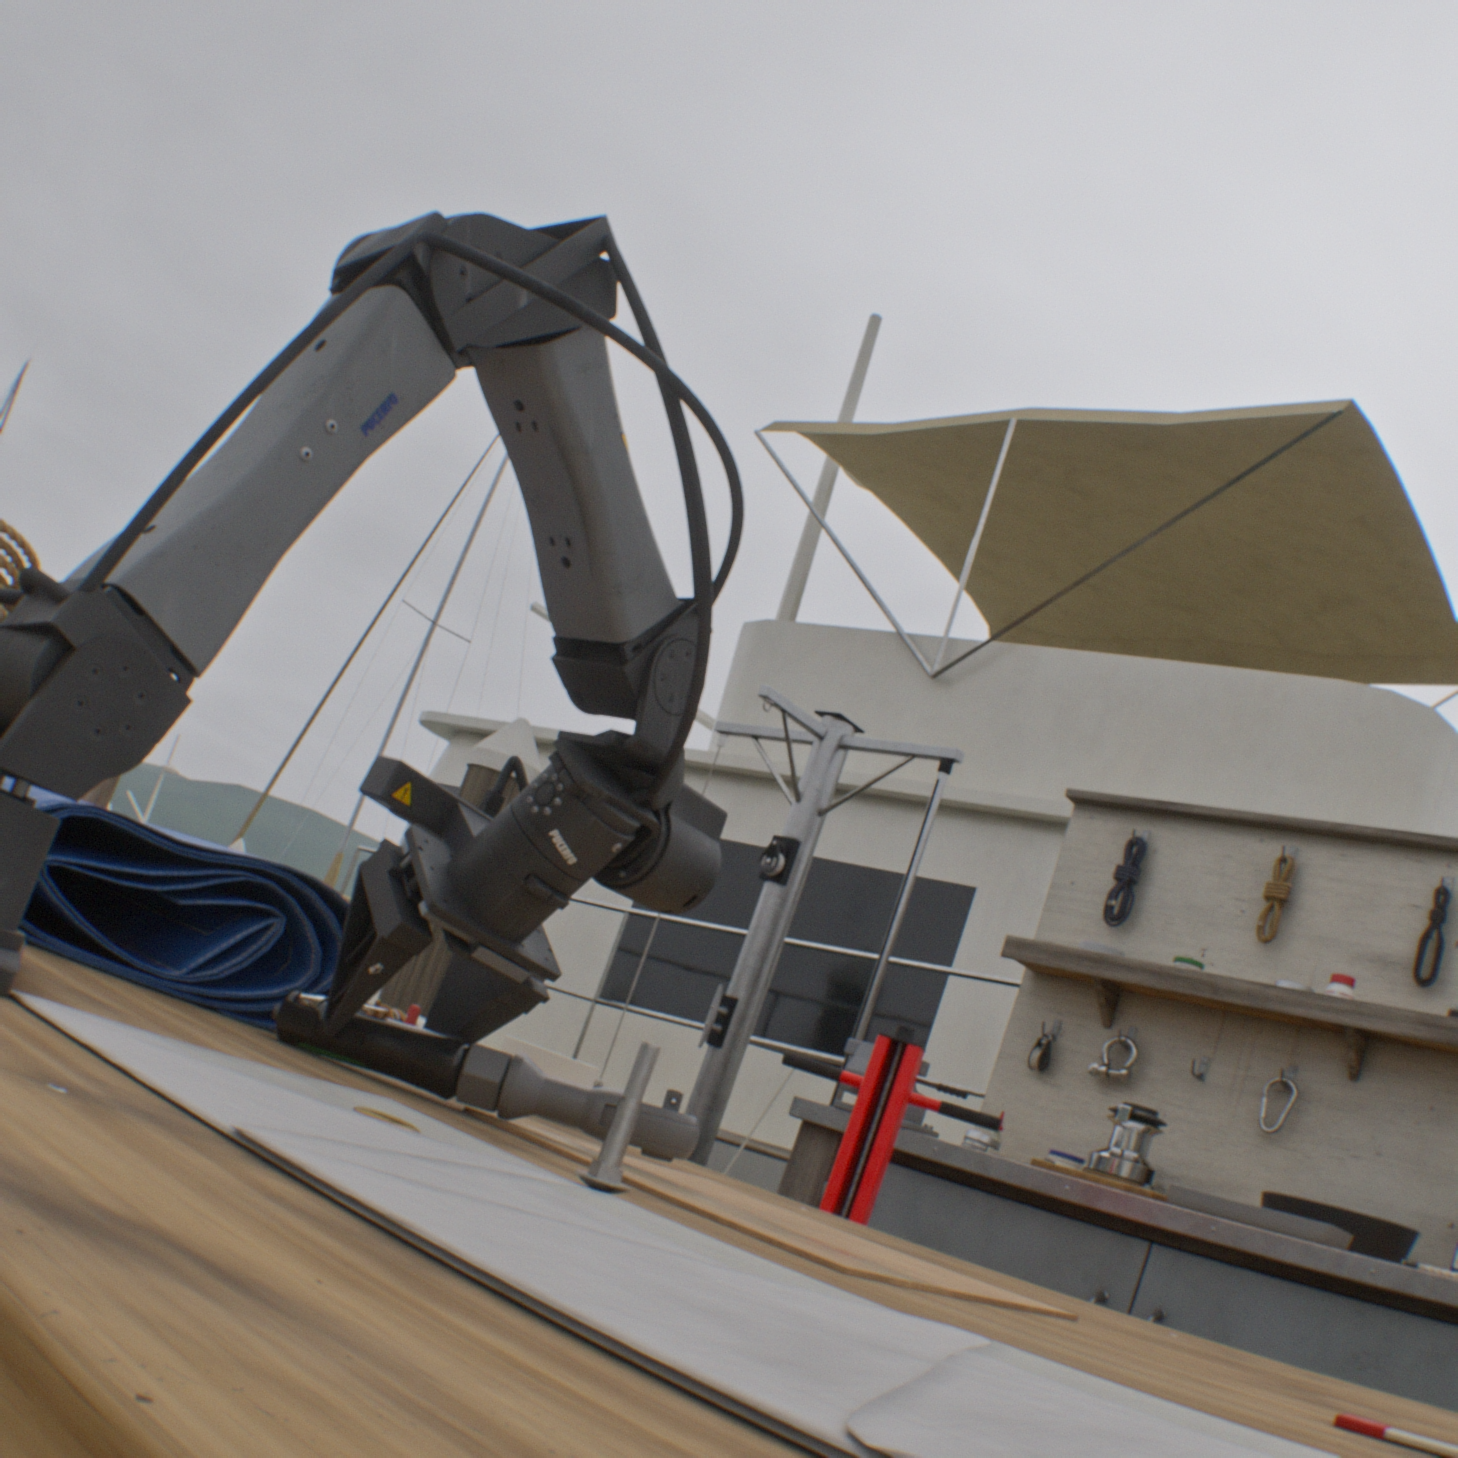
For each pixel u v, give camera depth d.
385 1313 0.226
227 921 0.871
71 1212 0.206
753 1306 0.350
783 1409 0.240
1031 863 5.108
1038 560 7.753
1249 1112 2.797
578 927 6.188
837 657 6.159
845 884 5.509
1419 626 6.847
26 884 0.524
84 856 0.792
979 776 5.603
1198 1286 2.113
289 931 0.903
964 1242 2.379
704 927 5.109
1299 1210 2.341
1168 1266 2.155
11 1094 0.282
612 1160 0.583
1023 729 5.570
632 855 0.826
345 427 0.612
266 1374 0.166
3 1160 0.220
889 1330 0.390
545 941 0.847
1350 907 2.843
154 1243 0.210
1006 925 5.051
